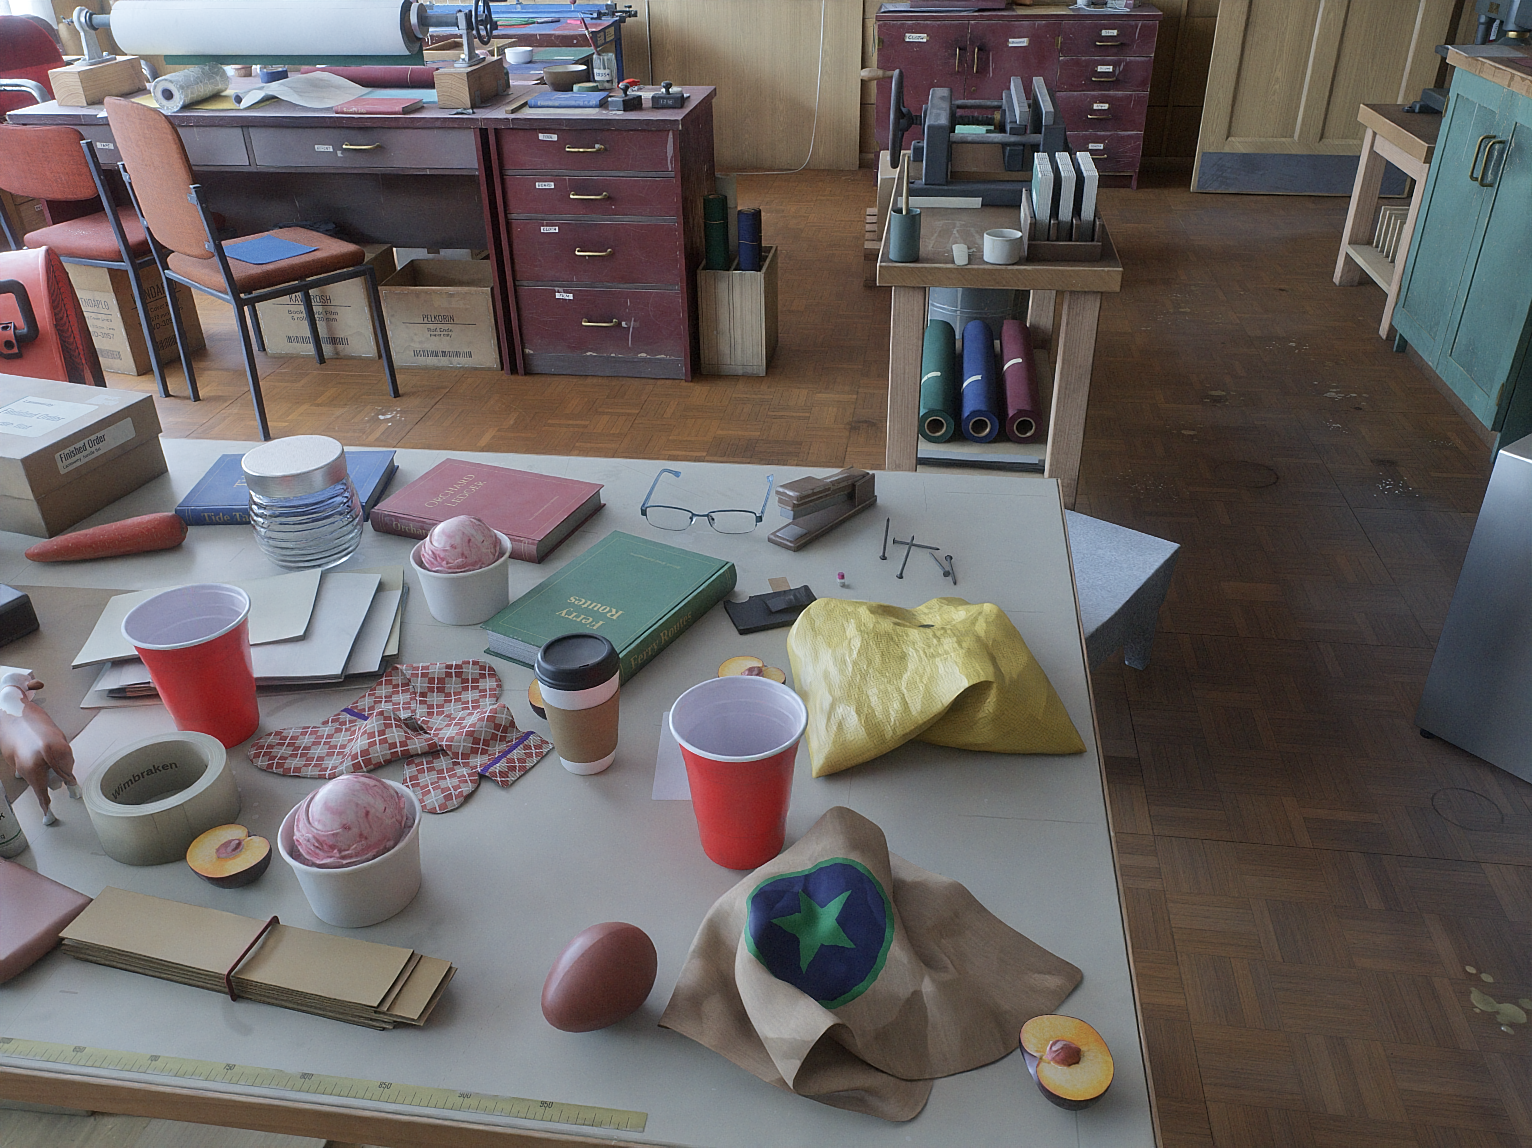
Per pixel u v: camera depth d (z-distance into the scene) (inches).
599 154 136.41
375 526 52.48
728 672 41.45
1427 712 85.66
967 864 34.74
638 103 137.75
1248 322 163.82
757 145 248.75
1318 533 112.98
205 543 52.11
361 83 153.69
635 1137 27.48
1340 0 206.07
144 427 56.39
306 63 148.80
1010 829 35.95
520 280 145.62
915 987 29.29
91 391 56.94
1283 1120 60.86
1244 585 105.21
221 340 164.67
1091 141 224.89
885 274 92.17
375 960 30.96
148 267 151.73
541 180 138.82
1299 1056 64.07
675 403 142.78
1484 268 127.32
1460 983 68.01
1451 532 112.72
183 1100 28.86
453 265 158.59
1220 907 73.20
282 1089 28.70
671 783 37.98
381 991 30.09
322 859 31.96
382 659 43.50
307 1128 28.71
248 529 53.15
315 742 39.94
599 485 53.98
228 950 31.44
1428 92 159.33
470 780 38.06
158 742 37.20
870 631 40.99
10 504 52.35
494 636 43.97
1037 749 38.36
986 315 135.08
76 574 49.99
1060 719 38.41
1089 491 121.23
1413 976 68.48
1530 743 80.28
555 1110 28.09
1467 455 126.89
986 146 116.60
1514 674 79.71
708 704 34.89
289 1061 29.39
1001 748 38.39
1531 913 72.37
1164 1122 60.88
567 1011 28.79
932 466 106.00
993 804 36.91
